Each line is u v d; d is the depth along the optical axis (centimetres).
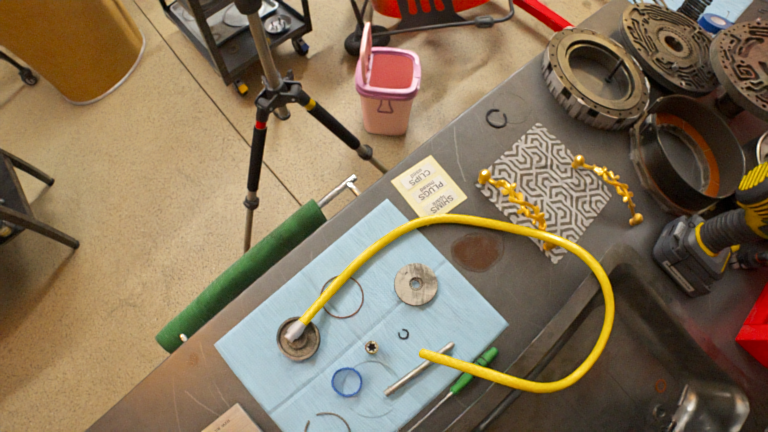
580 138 58.5
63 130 160.0
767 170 32.4
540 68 63.2
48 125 161.2
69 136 158.7
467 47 176.0
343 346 47.7
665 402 44.4
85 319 129.4
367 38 128.1
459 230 53.0
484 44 177.2
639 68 60.0
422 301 48.9
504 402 45.1
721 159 54.4
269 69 80.5
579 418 44.3
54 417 115.8
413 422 44.7
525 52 176.6
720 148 54.4
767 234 34.5
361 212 53.6
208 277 137.7
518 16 185.9
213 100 164.1
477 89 167.4
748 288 50.3
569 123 59.4
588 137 58.7
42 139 158.3
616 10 71.1
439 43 176.3
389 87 155.9
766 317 46.0
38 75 173.2
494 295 50.1
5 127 160.8
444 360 42.7
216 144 156.2
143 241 141.5
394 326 48.6
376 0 163.0
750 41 55.6
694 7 73.2
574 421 44.2
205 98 164.4
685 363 44.3
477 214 53.8
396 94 129.8
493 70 171.6
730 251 44.4
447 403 45.5
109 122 161.0
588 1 195.7
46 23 122.2
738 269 51.4
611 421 43.9
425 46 175.4
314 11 183.2
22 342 124.7
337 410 45.0
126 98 165.7
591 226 53.5
